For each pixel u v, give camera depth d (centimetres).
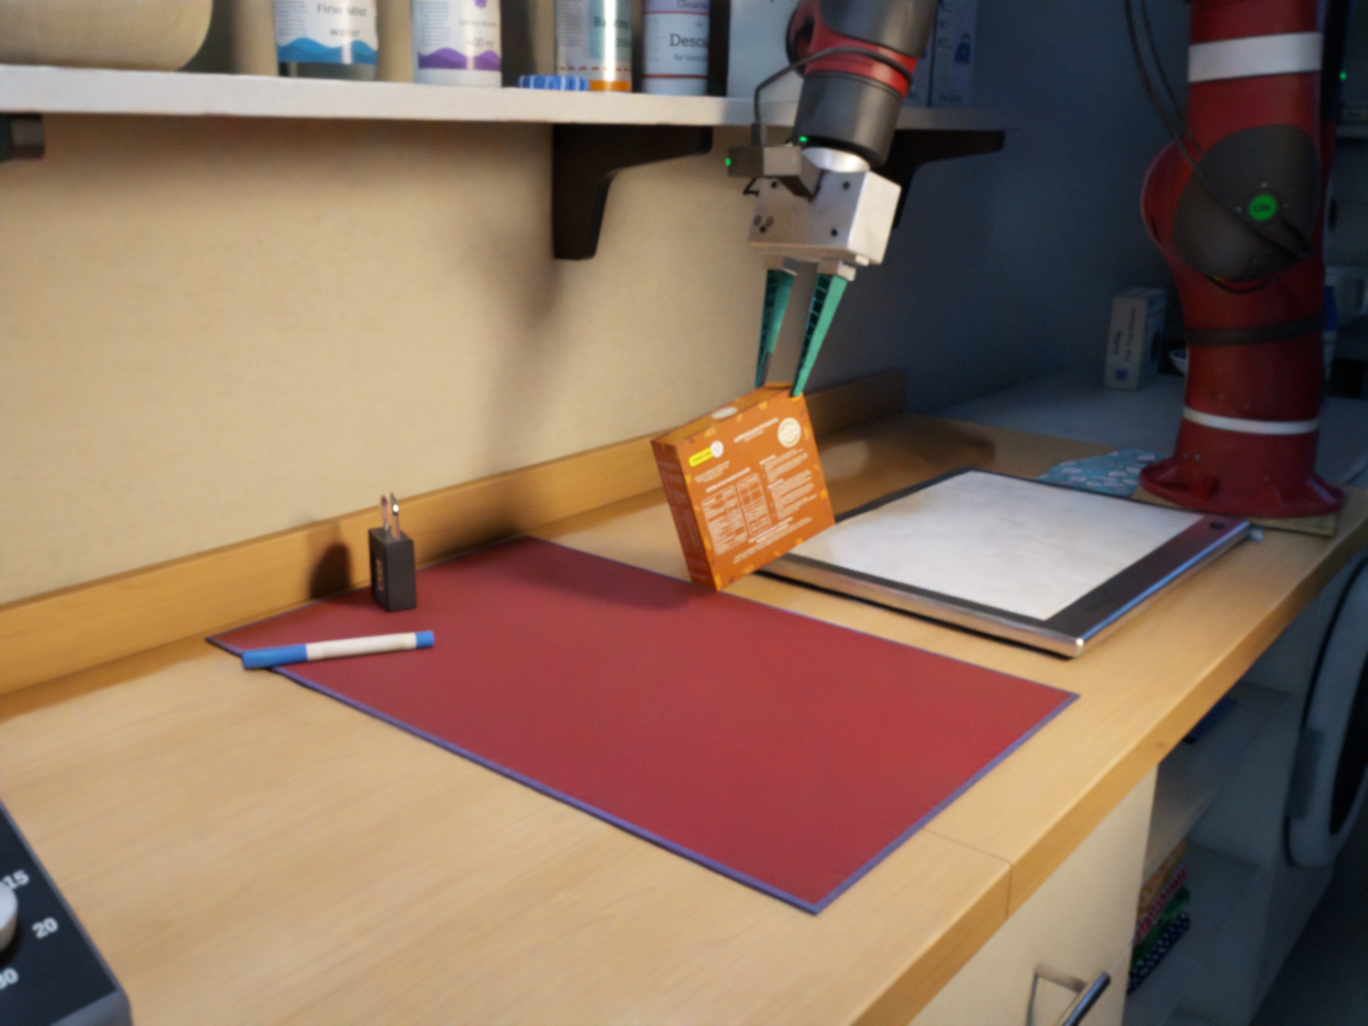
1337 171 279.8
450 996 59.4
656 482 142.1
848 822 74.3
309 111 77.3
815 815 75.0
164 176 93.1
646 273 137.1
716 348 149.6
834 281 101.9
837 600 110.0
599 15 106.5
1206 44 110.2
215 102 72.5
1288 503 133.9
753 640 100.4
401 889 67.6
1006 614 101.7
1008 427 179.8
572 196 122.1
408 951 62.5
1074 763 82.4
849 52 99.2
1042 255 216.5
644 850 71.6
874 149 101.7
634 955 62.6
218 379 99.7
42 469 90.2
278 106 75.6
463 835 72.8
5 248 85.4
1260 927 164.9
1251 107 108.9
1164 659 98.9
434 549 118.0
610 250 132.0
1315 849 176.4
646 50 115.5
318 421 107.8
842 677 93.9
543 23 118.8
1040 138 207.0
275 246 101.3
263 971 60.9
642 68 116.8
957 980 76.7
